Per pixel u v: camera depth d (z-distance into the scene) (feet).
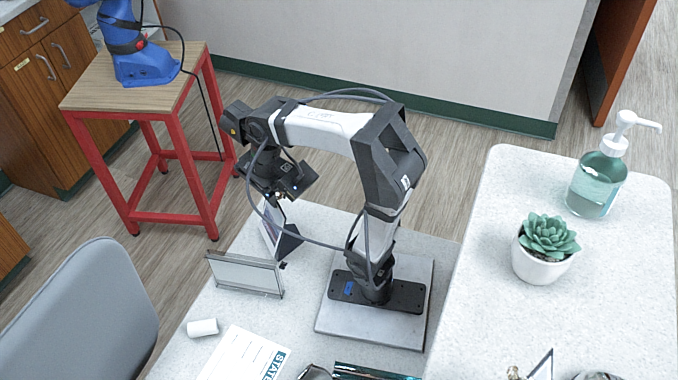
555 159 2.927
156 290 6.478
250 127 2.842
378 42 7.965
